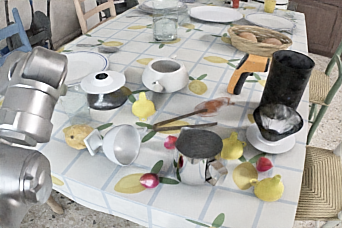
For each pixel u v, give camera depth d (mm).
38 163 225
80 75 864
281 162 605
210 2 1563
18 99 245
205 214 501
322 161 974
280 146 618
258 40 1112
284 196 531
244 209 509
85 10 2609
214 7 1413
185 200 527
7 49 1863
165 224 553
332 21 2262
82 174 567
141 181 526
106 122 701
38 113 254
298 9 2321
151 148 636
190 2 1527
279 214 496
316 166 953
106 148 540
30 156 225
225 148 604
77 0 1323
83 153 615
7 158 213
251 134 648
